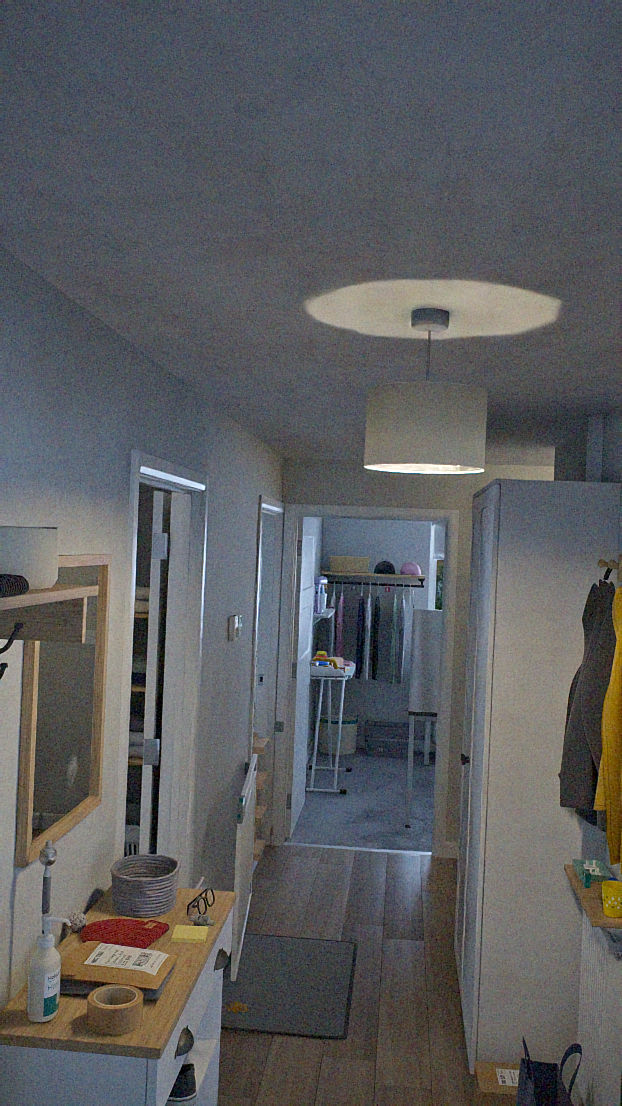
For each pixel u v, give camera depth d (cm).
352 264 183.4
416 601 909.4
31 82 114.5
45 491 208.3
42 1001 187.7
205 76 111.2
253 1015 387.8
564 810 333.5
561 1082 296.6
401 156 131.7
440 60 105.3
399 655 865.7
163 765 367.4
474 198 146.3
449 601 597.9
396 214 154.7
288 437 491.0
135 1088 181.6
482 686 359.9
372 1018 390.8
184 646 365.6
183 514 365.7
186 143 130.3
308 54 105.2
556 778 333.8
